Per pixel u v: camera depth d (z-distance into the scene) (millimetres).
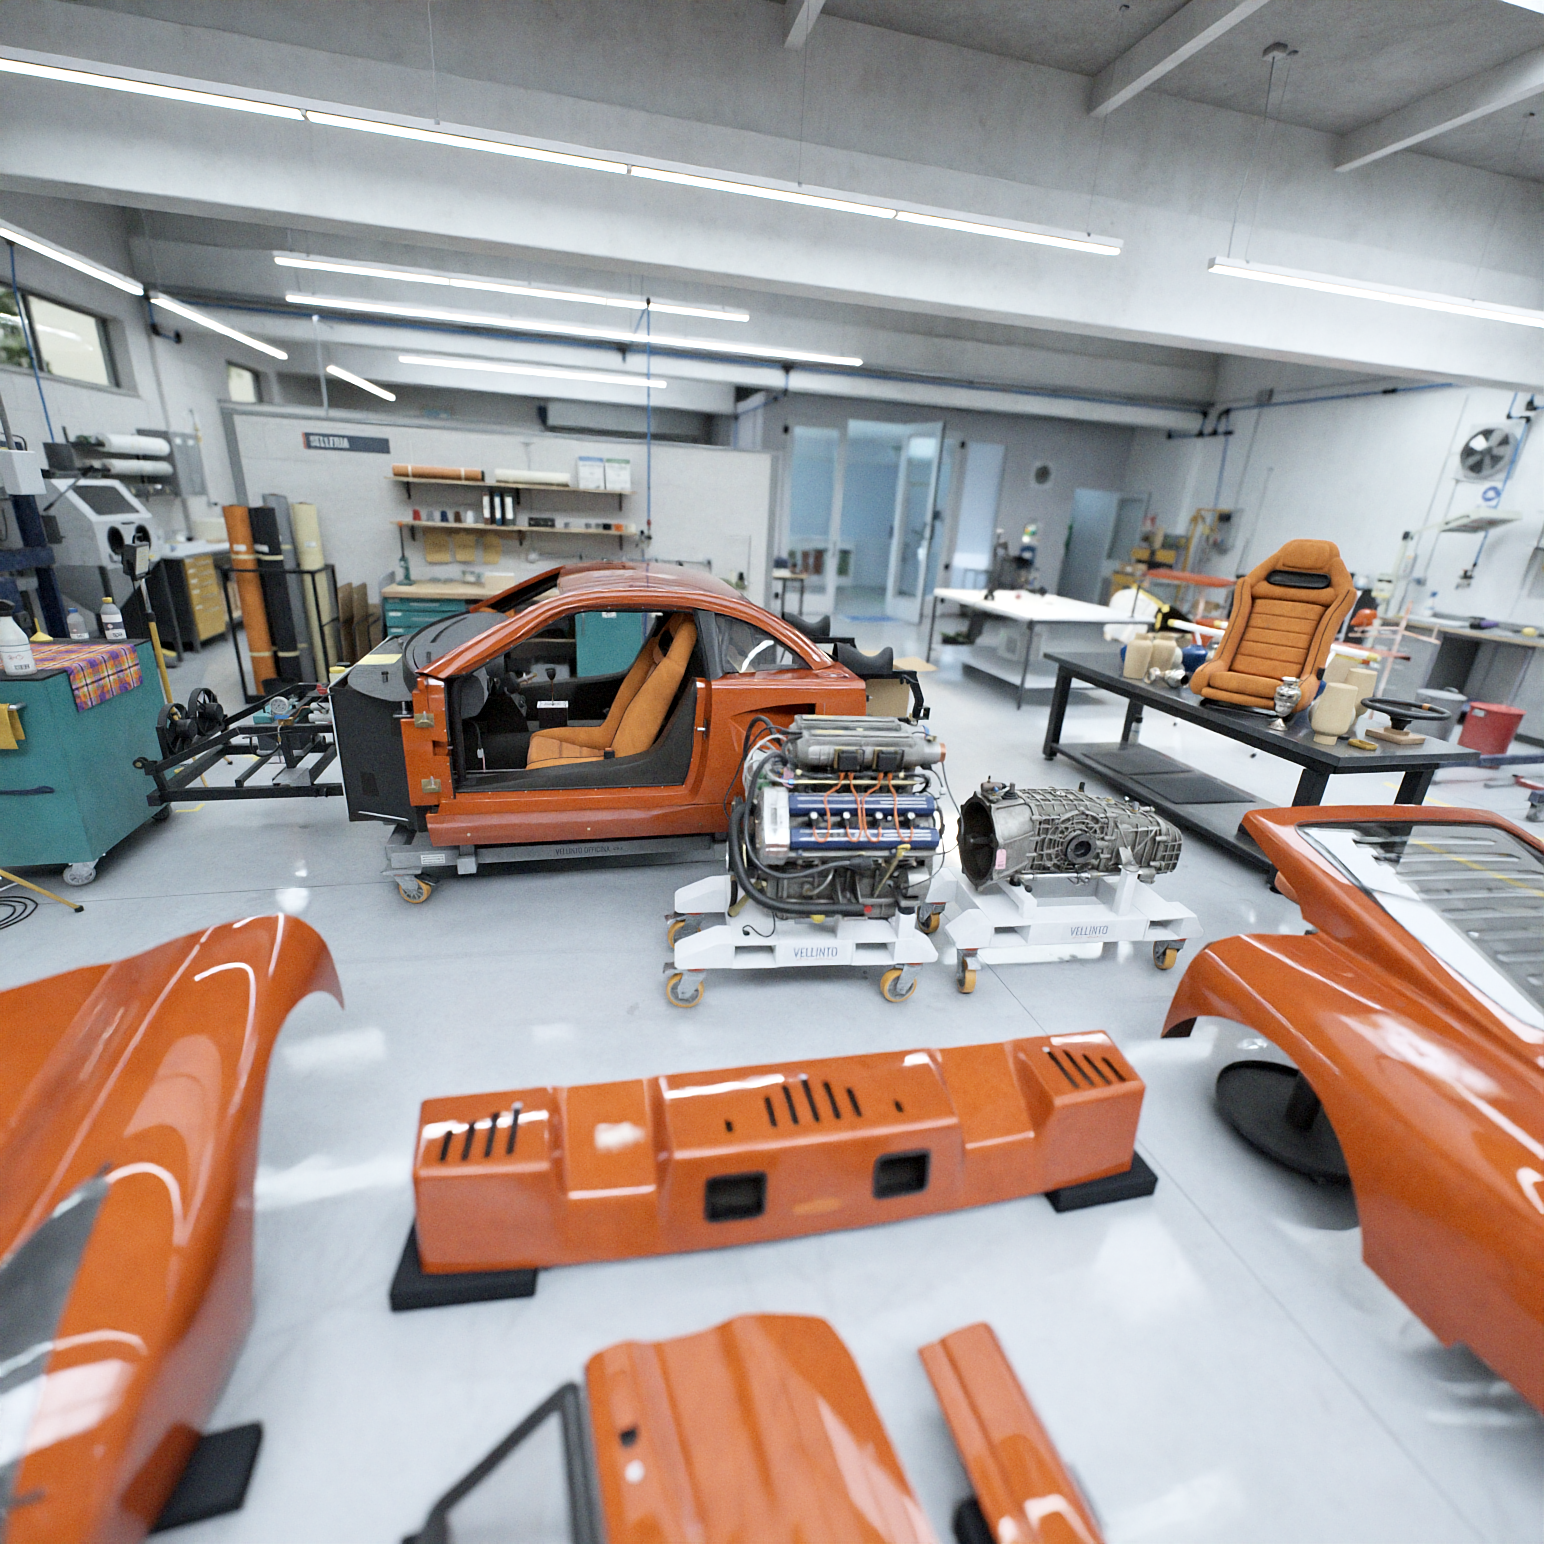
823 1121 1748
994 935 2800
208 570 7242
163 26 3689
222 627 7486
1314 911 2328
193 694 3347
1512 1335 1408
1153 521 11763
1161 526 10647
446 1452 1379
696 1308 1649
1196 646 4858
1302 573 4056
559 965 2796
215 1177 1385
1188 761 5649
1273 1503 1379
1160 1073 2437
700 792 3008
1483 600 7523
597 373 11758
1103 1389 1543
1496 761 5543
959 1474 1393
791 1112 1811
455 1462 1366
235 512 5255
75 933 2809
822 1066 1924
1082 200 5027
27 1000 1640
